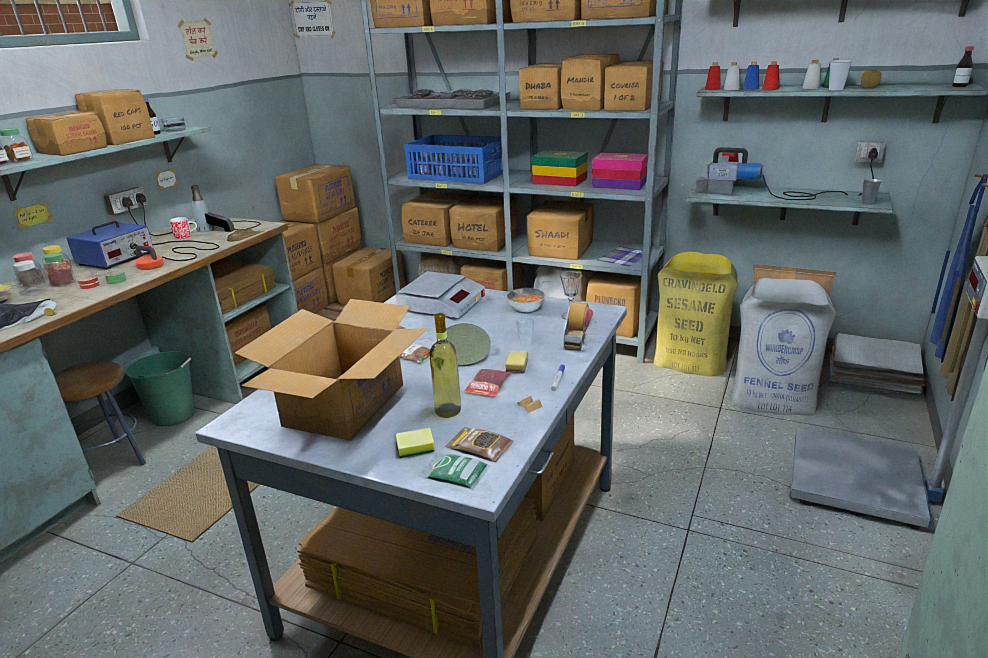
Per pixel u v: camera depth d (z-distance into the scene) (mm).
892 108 3174
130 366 3355
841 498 2586
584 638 2153
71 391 2826
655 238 3895
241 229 3438
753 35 3279
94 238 3016
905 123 3178
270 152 4264
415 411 1885
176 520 2734
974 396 2532
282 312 3879
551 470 2395
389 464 1668
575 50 3644
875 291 3533
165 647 2200
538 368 2078
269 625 2166
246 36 3966
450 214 3928
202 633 2241
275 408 1933
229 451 1870
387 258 4434
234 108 3955
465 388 1987
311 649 2163
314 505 2794
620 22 3087
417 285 2530
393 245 4132
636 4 3060
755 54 3308
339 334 2021
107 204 3309
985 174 2676
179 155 3657
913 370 3253
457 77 3982
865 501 2566
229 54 3870
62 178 3108
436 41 3944
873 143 3222
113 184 3335
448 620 1940
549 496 2418
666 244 3883
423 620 1996
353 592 2078
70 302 2696
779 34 3234
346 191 4436
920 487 2627
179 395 3352
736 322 3905
